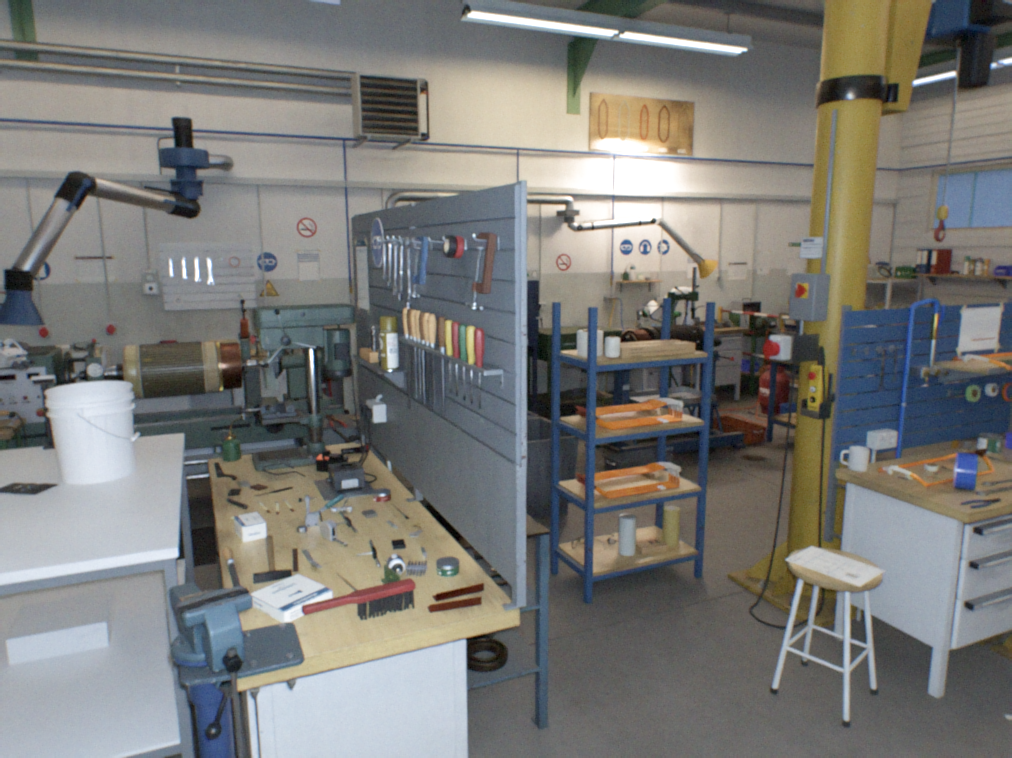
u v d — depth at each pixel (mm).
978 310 3466
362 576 2052
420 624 1788
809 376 3299
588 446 3479
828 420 3457
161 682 2597
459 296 2072
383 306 2881
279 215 6697
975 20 3389
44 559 2101
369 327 3132
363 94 6263
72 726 2359
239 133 6390
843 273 3327
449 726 2192
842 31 3176
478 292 1805
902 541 2943
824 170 3313
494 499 1944
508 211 1719
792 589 3683
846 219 3285
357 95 6239
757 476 5626
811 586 3619
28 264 4946
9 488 2719
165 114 6189
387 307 2825
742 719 2731
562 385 8233
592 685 2948
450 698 2178
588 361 3416
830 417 3453
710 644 3248
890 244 10009
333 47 6650
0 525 2363
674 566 4045
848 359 3163
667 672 3036
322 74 6530
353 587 1970
